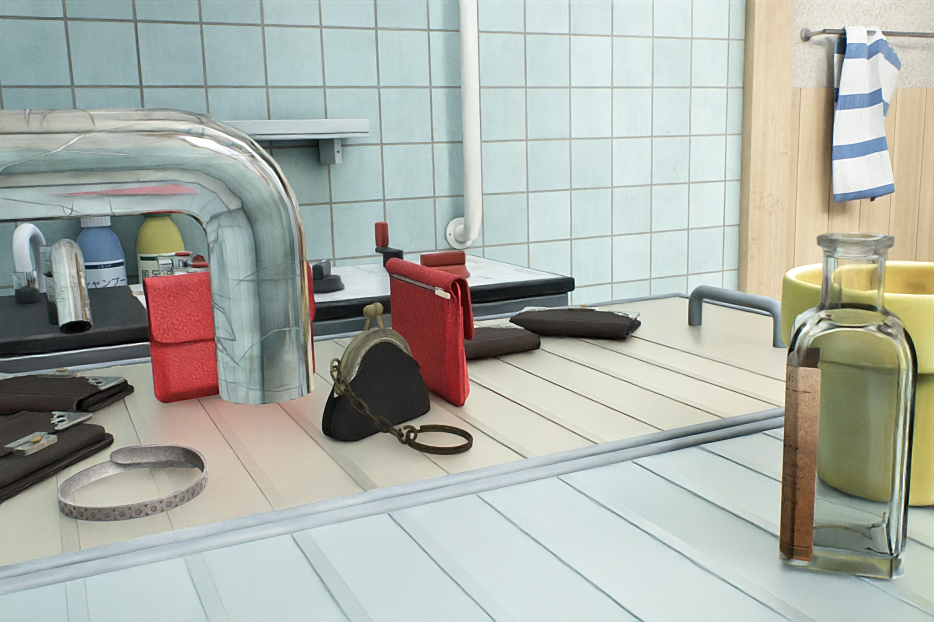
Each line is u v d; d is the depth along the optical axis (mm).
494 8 1647
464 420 524
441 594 324
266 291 165
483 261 1041
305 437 504
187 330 570
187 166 155
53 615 317
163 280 562
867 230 2167
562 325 735
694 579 330
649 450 460
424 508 401
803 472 324
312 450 482
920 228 2250
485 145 1681
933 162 2233
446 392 553
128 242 1429
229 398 170
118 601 326
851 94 1964
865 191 1978
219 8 1436
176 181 156
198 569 346
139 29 1389
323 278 848
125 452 448
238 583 337
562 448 474
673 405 544
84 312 507
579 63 1743
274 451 482
